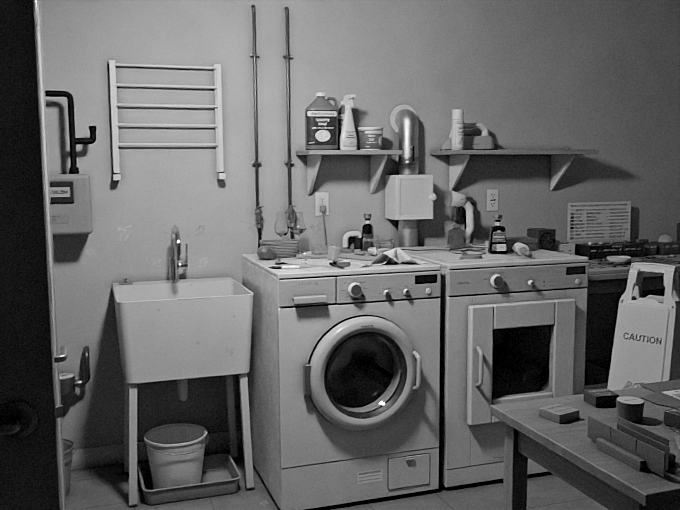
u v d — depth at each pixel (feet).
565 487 10.812
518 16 13.219
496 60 13.175
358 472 10.208
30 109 4.100
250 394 11.521
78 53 11.002
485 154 12.686
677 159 14.652
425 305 10.253
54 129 11.010
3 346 4.193
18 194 4.129
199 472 10.744
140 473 10.833
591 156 14.014
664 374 10.486
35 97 4.100
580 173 13.978
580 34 13.657
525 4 13.237
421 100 12.805
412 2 12.563
